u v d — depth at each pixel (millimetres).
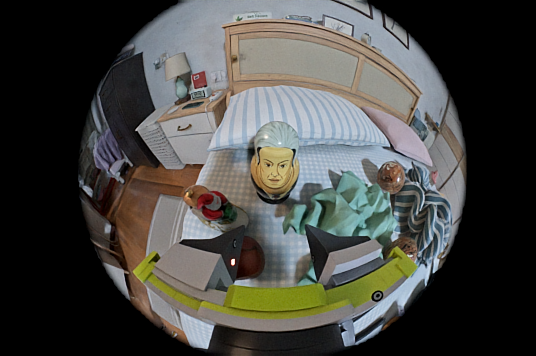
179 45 350
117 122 363
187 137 667
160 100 715
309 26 274
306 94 366
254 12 234
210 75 656
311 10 212
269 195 208
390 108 575
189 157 824
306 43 375
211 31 344
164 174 917
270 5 205
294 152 157
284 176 179
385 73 372
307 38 346
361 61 375
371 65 378
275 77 564
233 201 257
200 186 148
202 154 799
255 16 244
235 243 82
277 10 248
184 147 737
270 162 161
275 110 297
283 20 253
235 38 349
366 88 529
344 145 396
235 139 276
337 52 381
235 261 76
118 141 532
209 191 153
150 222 607
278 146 143
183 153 787
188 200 127
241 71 530
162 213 675
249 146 299
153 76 478
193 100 638
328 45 357
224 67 622
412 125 664
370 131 320
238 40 363
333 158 350
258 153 162
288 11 251
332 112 313
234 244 79
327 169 323
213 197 137
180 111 532
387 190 236
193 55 478
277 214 245
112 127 363
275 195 206
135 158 784
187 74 600
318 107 318
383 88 475
